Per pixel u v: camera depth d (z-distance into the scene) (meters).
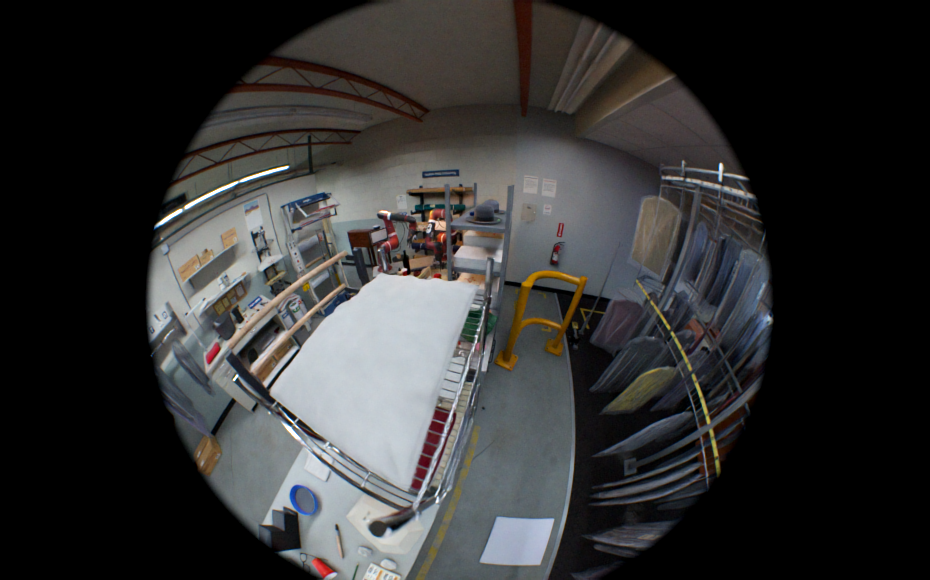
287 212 1.700
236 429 0.758
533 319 2.118
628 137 0.974
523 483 0.996
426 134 2.279
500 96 1.454
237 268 1.265
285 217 1.789
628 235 2.213
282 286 2.103
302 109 0.633
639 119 0.524
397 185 2.944
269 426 1.069
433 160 2.543
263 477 0.515
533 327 2.565
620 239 2.314
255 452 0.700
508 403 1.676
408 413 0.251
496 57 0.616
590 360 2.000
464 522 0.732
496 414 1.587
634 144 1.057
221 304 1.041
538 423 1.462
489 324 1.286
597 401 1.527
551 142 1.891
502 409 1.626
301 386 0.253
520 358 2.137
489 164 2.382
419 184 2.849
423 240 3.278
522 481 1.014
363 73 0.658
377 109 1.607
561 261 2.924
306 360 0.290
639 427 1.093
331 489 0.424
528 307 2.945
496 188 2.580
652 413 1.150
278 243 1.886
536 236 2.831
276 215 1.718
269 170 1.616
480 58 0.655
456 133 2.186
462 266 1.397
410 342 0.342
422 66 0.762
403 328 0.363
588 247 2.619
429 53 0.564
